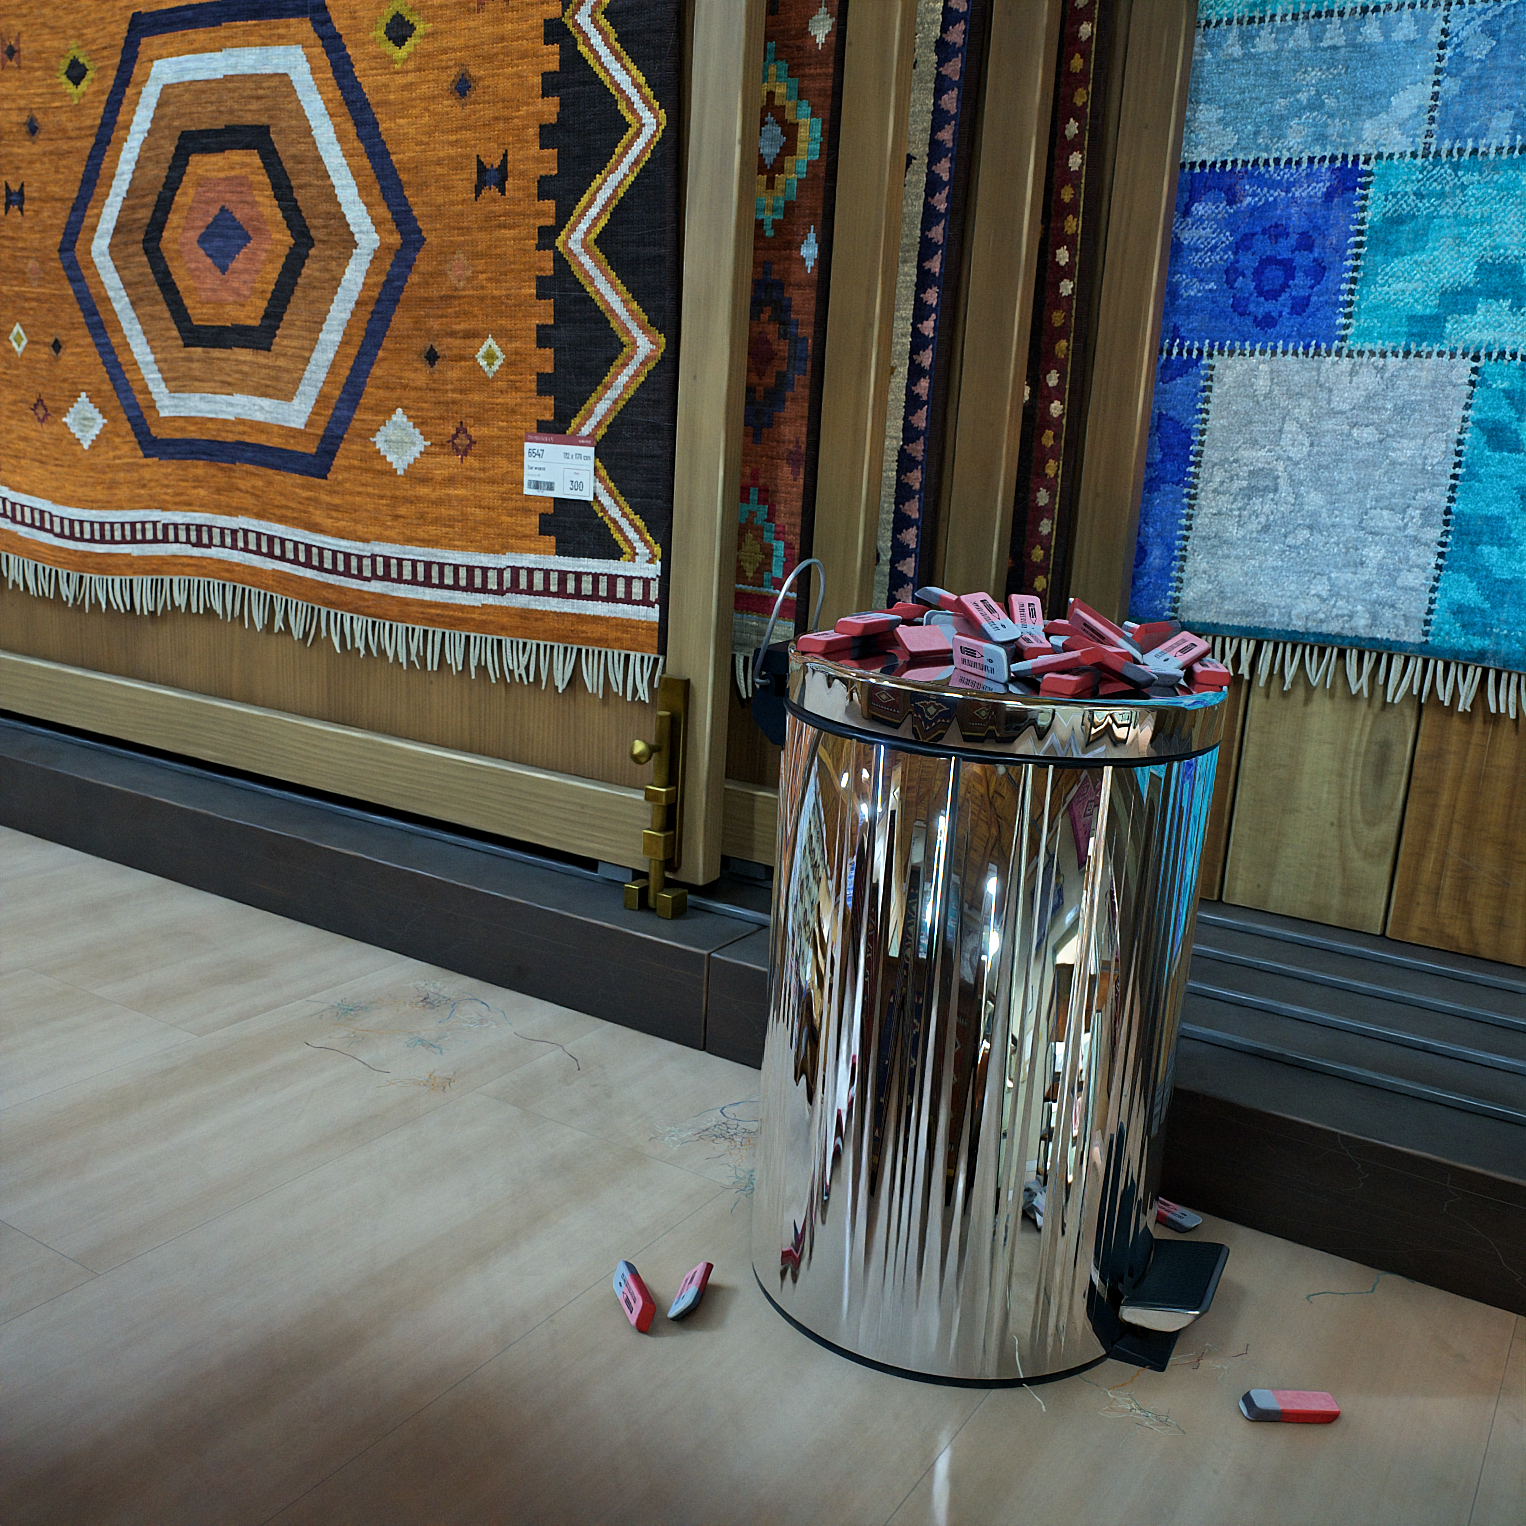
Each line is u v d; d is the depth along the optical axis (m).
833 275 1.252
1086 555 1.369
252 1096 1.130
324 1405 0.790
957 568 1.338
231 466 1.565
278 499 1.537
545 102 1.270
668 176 1.221
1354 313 1.273
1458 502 1.252
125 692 1.717
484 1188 1.017
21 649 1.848
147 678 1.723
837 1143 0.832
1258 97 1.280
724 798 1.403
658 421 1.271
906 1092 0.802
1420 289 1.243
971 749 0.753
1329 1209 0.988
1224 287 1.322
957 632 0.848
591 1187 1.026
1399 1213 0.964
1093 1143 0.811
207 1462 0.743
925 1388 0.832
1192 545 1.373
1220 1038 1.098
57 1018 1.247
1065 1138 0.803
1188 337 1.344
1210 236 1.320
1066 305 1.340
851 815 0.793
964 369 1.303
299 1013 1.286
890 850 0.780
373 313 1.420
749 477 1.337
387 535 1.464
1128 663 0.770
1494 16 1.180
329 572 1.518
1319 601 1.327
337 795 1.647
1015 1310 0.823
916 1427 0.799
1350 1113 1.001
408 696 1.501
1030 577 1.405
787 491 1.318
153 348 1.596
